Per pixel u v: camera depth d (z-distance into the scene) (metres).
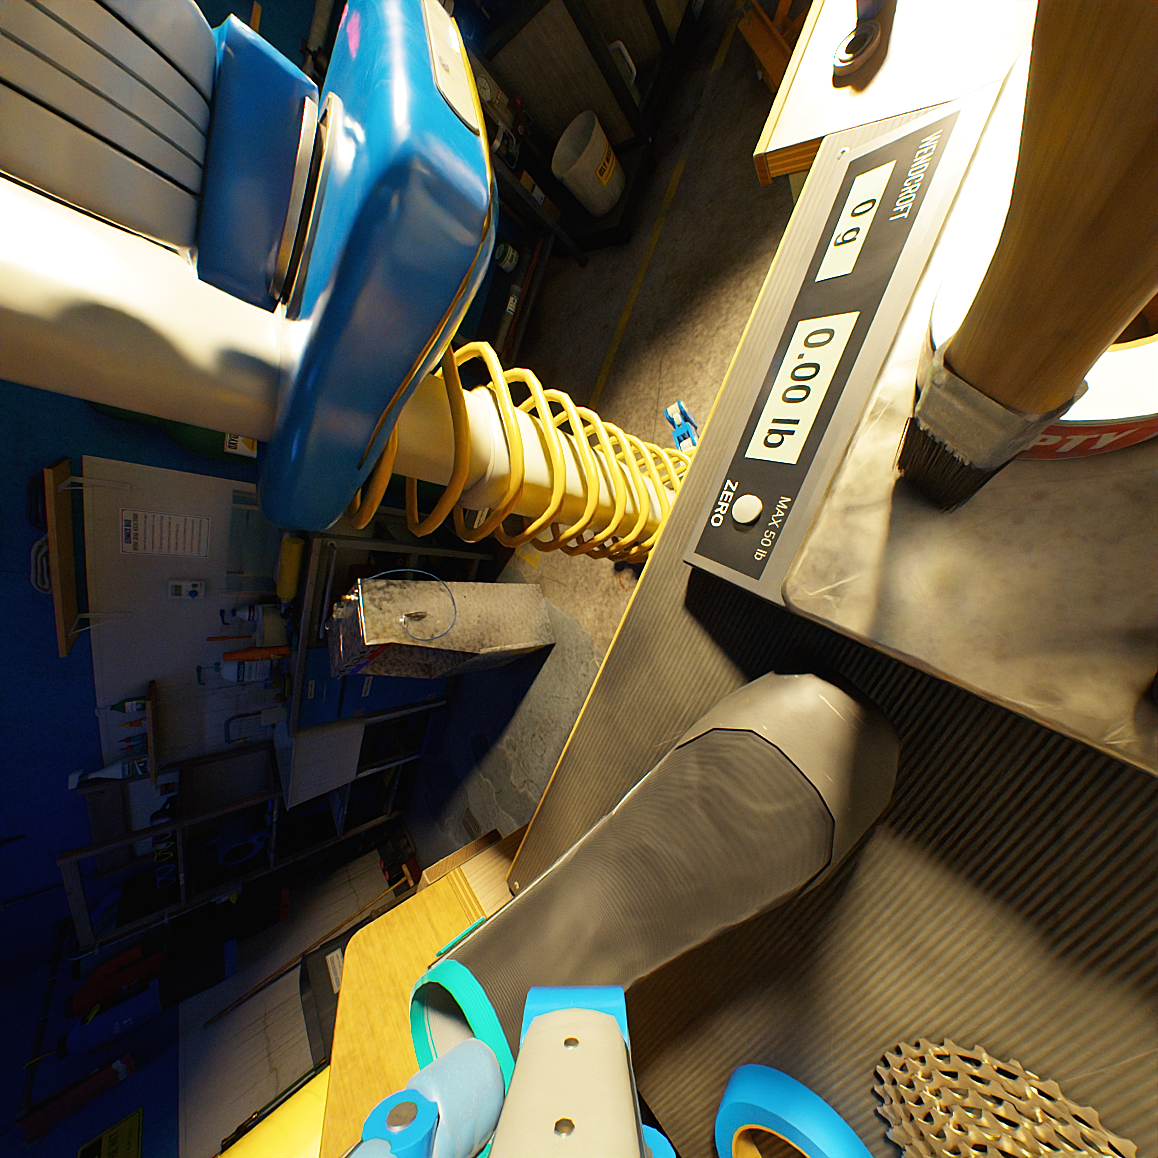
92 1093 1.319
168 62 0.134
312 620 1.435
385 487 0.314
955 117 0.143
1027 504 0.119
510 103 1.262
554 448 0.458
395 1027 0.267
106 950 1.563
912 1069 0.155
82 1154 1.234
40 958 1.620
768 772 0.167
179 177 0.156
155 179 0.147
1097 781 0.130
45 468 0.980
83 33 0.110
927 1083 0.149
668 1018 0.251
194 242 0.183
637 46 1.237
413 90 0.135
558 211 1.711
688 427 0.992
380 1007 0.275
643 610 0.286
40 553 1.055
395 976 0.297
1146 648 0.099
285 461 0.254
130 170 0.138
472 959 0.152
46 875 1.513
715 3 1.215
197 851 2.019
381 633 1.083
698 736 0.197
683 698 0.260
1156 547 0.098
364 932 0.318
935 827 0.164
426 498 1.932
